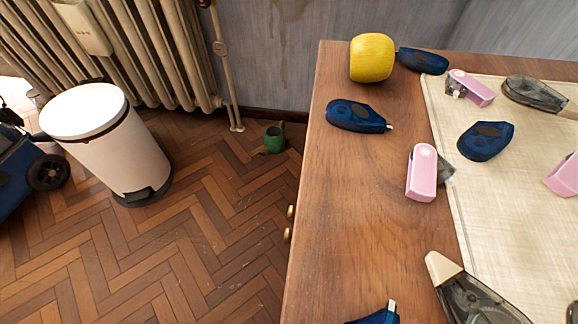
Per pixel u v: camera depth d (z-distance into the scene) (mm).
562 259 246
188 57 990
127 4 874
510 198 284
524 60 442
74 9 840
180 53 998
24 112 1442
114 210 1112
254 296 929
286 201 1149
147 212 1109
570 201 283
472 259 245
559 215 273
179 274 968
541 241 256
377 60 349
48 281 947
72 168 1233
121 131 884
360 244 255
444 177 291
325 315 220
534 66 432
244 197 1160
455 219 268
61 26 956
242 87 1296
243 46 1113
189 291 935
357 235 260
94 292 929
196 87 1103
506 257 247
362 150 323
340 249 252
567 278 237
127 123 899
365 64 353
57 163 1141
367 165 310
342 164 310
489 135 315
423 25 950
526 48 593
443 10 902
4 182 950
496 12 714
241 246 1031
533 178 299
